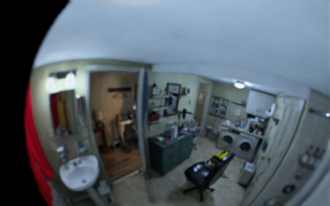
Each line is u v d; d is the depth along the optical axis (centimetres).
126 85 242.1
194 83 276.1
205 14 24.3
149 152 210.8
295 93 70.0
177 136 226.0
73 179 55.3
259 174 153.8
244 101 330.0
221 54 66.6
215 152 335.5
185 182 204.1
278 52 35.9
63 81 45.2
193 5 19.9
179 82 227.5
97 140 200.5
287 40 23.4
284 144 97.6
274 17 15.7
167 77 194.1
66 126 59.8
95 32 23.6
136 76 258.9
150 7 19.3
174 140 208.1
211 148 354.9
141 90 83.0
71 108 64.1
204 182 136.9
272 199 92.2
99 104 189.2
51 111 35.2
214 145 377.2
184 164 258.6
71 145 68.7
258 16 18.5
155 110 195.9
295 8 8.0
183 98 258.0
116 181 151.0
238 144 321.3
